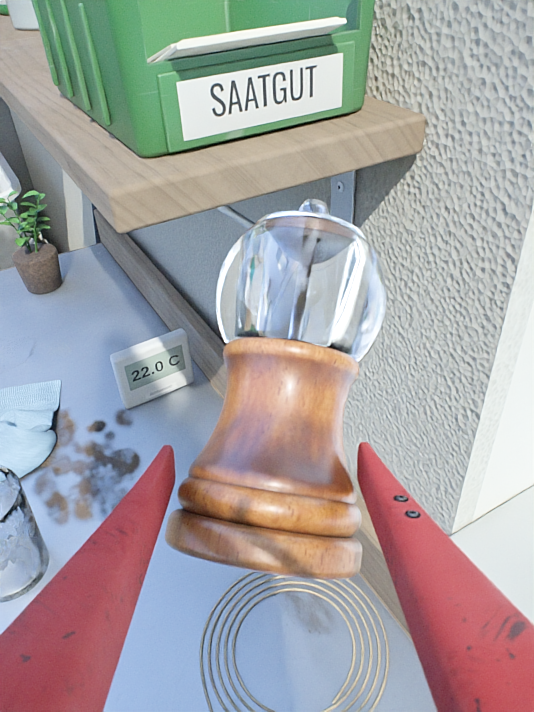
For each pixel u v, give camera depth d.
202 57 0.242
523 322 0.309
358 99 0.293
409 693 0.421
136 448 0.625
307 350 0.168
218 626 0.466
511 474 0.412
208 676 0.436
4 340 0.797
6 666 0.087
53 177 1.477
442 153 0.296
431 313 0.348
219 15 0.384
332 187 0.386
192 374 0.698
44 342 0.789
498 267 0.290
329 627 0.462
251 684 0.430
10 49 0.491
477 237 0.295
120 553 0.118
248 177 0.259
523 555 0.394
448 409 0.366
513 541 0.402
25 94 0.363
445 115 0.286
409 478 0.437
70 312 0.845
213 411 0.665
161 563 0.514
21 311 0.853
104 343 0.780
